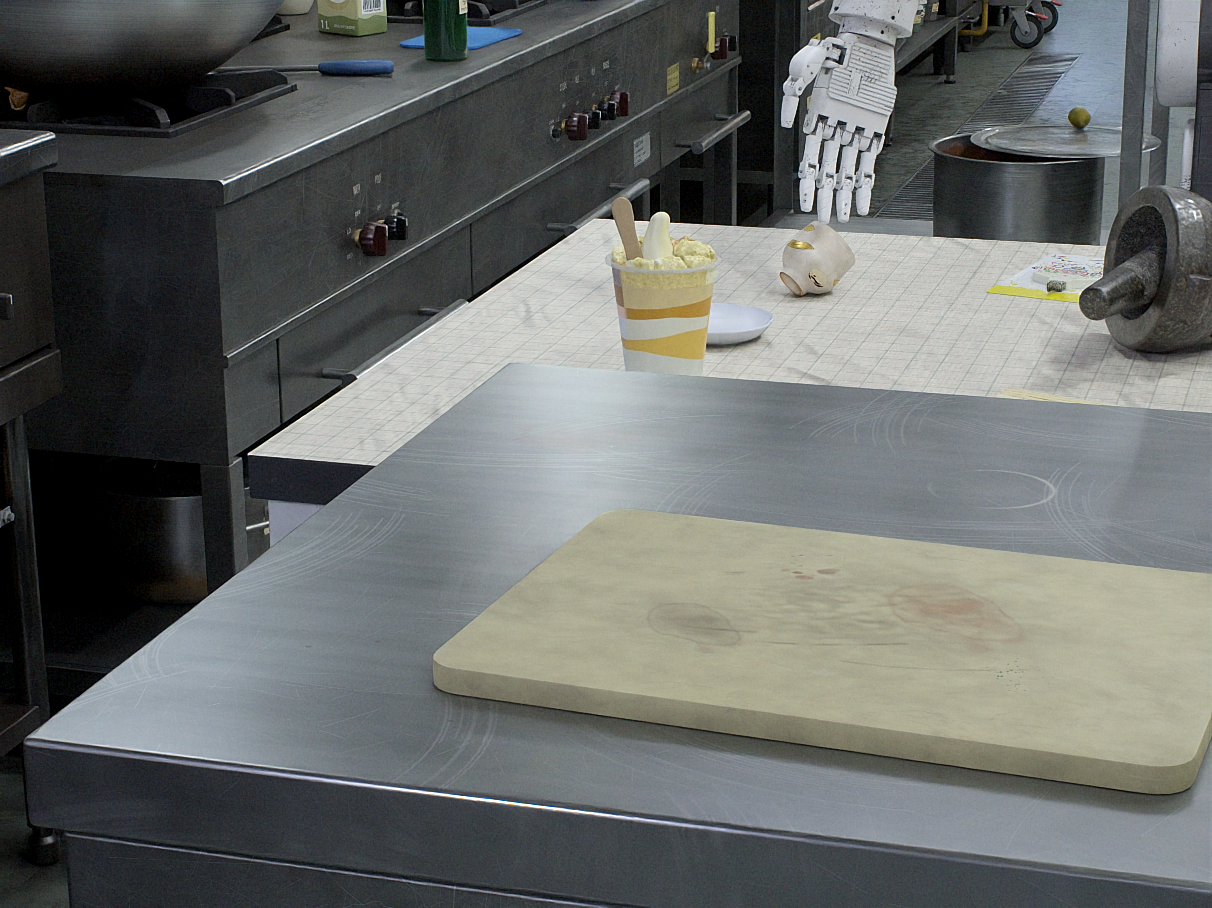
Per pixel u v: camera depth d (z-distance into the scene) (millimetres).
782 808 1070
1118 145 5486
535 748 1133
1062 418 1619
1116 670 1176
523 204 4045
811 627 1233
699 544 1352
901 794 1082
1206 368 2099
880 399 1666
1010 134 5630
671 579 1300
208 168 3005
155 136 3210
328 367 3332
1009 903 1026
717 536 1364
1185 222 2076
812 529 1373
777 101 6071
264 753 1131
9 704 2985
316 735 1149
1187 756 1083
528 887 1092
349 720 1165
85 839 1175
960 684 1162
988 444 1567
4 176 2714
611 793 1086
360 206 3368
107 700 1191
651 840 1067
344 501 1473
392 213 3480
